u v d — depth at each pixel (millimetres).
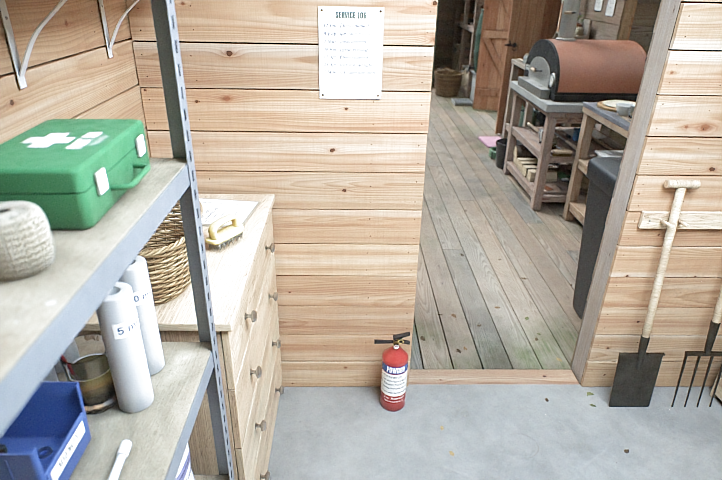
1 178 665
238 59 1775
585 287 2822
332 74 1797
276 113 1858
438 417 2264
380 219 2049
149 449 910
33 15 1200
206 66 1783
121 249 682
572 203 4033
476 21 7767
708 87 1847
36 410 898
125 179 820
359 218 2045
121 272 683
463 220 4108
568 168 4741
